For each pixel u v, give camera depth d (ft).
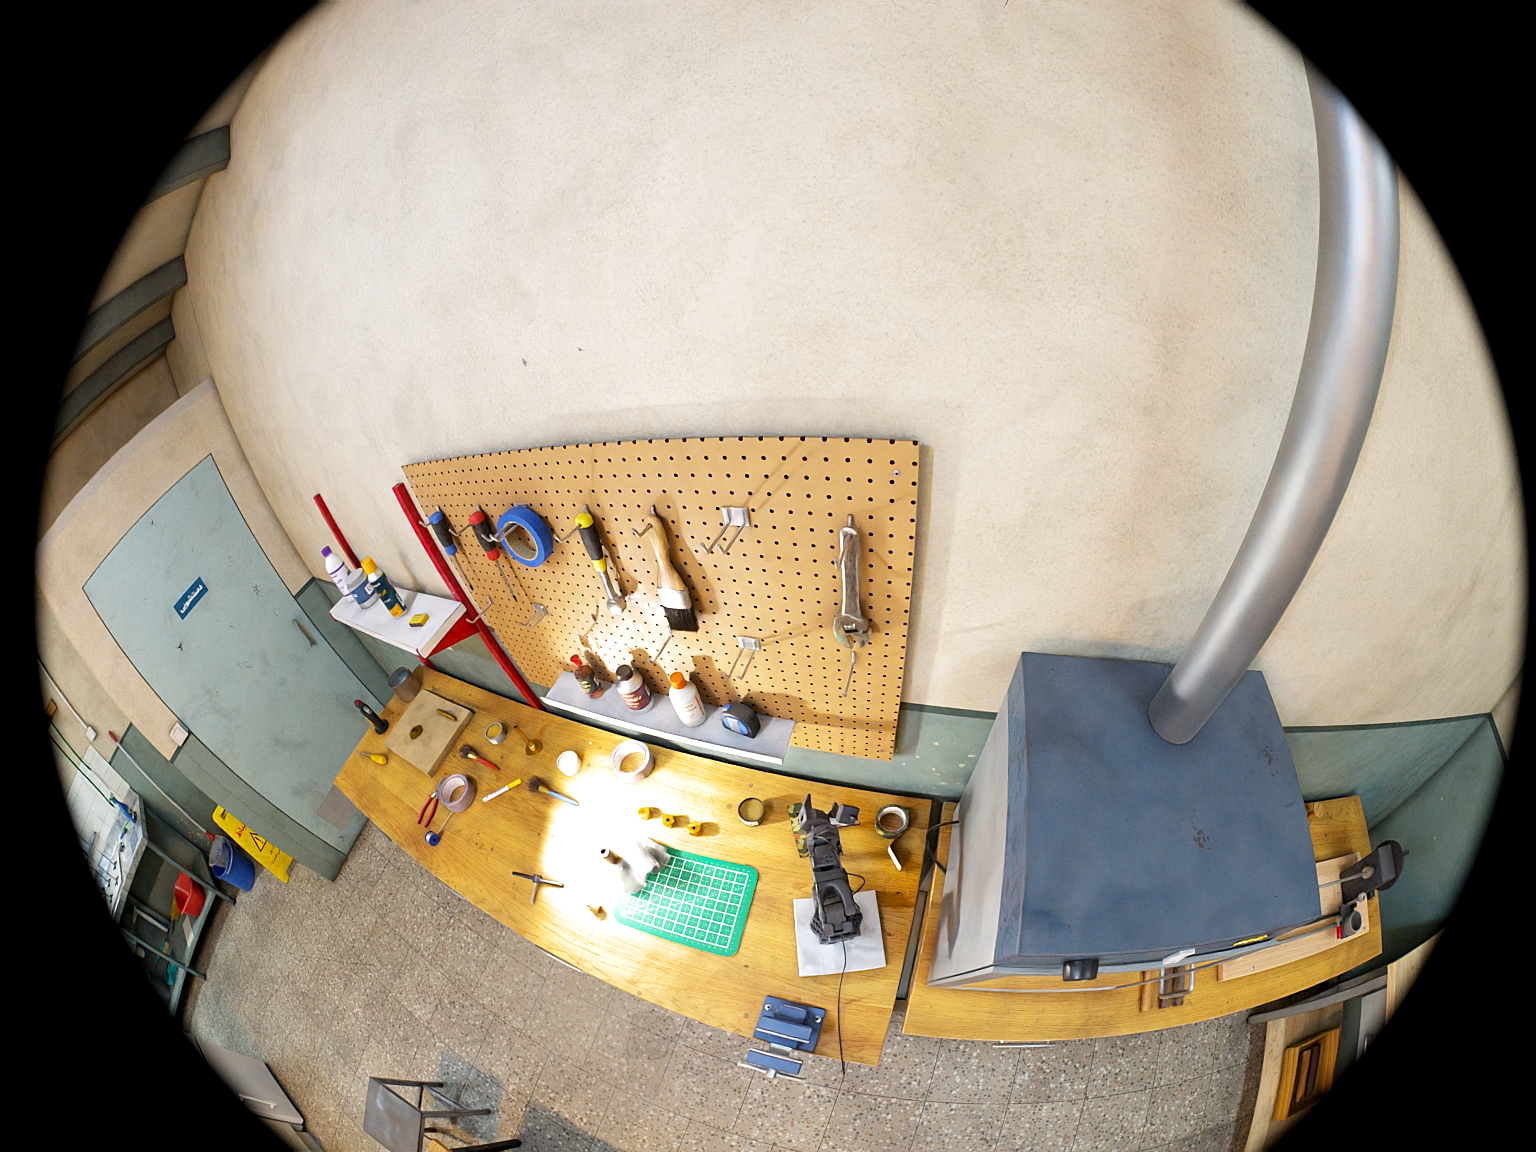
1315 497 0.714
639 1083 3.301
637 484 2.096
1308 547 0.788
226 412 3.191
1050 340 1.272
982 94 0.795
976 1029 1.969
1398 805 1.855
